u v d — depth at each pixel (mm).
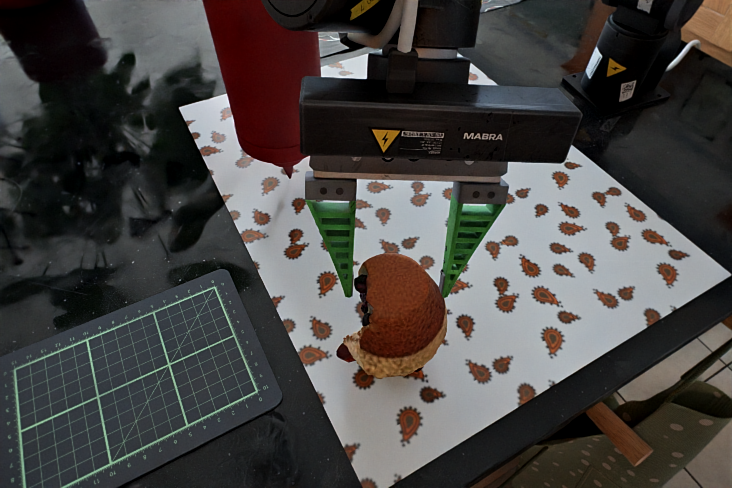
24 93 553
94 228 426
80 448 307
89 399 327
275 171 471
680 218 441
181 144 499
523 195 454
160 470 301
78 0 700
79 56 605
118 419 319
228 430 315
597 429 798
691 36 2262
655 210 447
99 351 349
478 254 409
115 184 461
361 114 196
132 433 313
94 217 434
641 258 408
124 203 446
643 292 386
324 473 301
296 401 330
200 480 298
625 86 525
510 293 384
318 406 328
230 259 406
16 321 367
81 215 436
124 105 541
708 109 548
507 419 324
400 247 413
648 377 1289
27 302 377
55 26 652
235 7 294
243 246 415
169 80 573
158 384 334
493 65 601
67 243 415
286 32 312
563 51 624
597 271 399
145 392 330
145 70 586
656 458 681
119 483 294
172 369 341
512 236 422
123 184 461
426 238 420
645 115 539
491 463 306
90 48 617
